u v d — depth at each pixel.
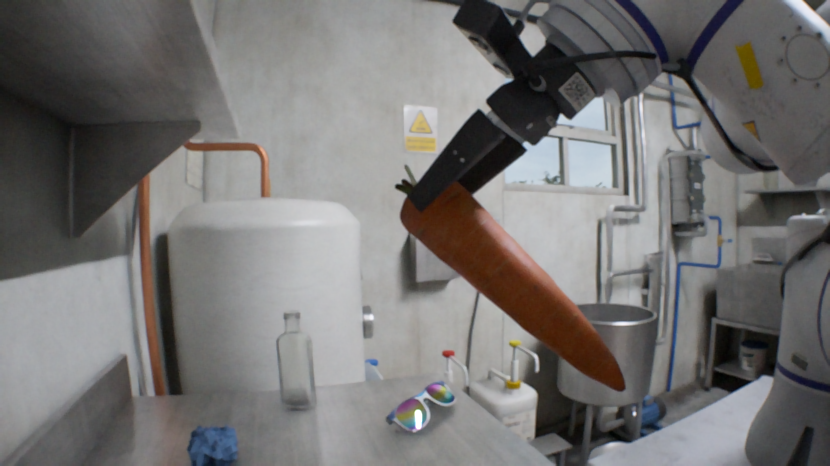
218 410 0.594
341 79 1.702
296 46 1.627
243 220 0.780
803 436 0.302
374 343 1.791
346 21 1.696
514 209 2.015
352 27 1.707
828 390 0.281
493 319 1.994
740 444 0.397
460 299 1.928
